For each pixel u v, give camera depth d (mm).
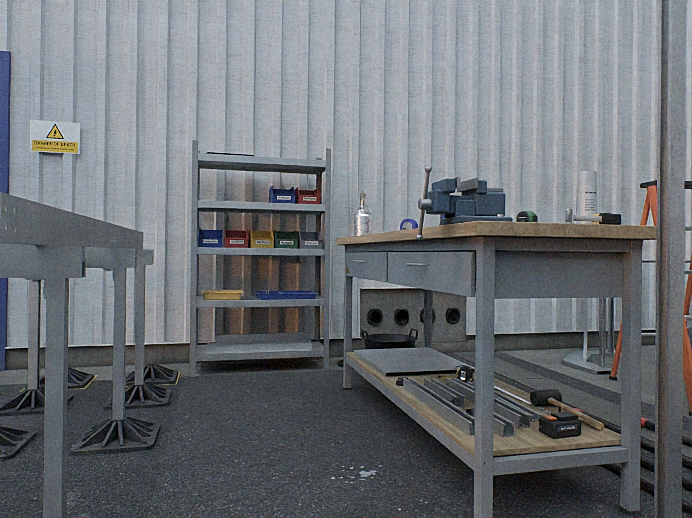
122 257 2202
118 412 2197
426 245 1908
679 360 1286
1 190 3474
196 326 3712
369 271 2563
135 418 2502
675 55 1285
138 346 2787
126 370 3516
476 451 1515
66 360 1358
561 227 1510
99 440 2136
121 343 2200
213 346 3457
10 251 1302
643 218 3152
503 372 3563
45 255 1322
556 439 1644
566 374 3541
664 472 1322
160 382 3155
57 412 1328
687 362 2683
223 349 3473
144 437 2200
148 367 3246
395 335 3593
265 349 3540
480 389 1496
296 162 3533
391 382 2356
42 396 2634
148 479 1831
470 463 1560
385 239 2227
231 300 3427
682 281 1289
